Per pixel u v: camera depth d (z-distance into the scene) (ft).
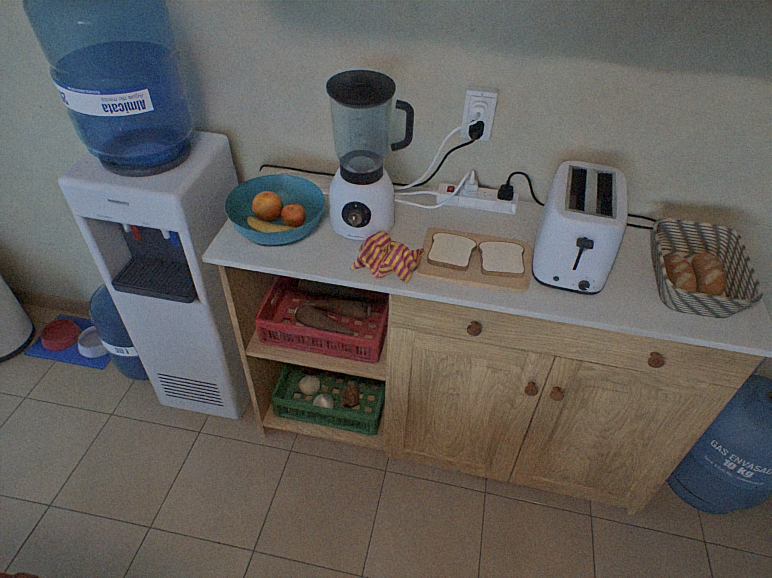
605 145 4.481
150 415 6.545
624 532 5.716
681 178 4.543
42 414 6.531
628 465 5.146
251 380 5.616
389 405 5.289
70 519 5.682
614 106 4.257
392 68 4.410
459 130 4.651
